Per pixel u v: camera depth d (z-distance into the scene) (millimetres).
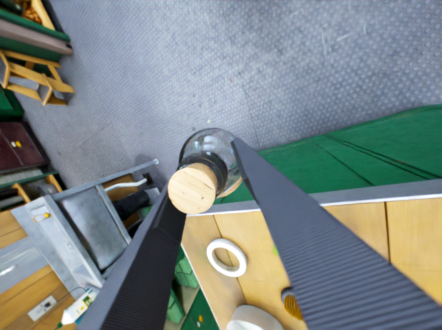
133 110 1502
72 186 2747
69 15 1417
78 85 1711
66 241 1190
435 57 667
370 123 756
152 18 1112
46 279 1133
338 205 217
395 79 736
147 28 1154
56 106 2046
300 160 592
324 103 878
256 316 348
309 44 817
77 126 2006
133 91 1419
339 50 779
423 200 177
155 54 1201
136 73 1336
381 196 199
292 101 938
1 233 1006
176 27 1066
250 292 362
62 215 886
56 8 1452
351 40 750
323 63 821
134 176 1875
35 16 1381
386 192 202
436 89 696
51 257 1165
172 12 1042
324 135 879
